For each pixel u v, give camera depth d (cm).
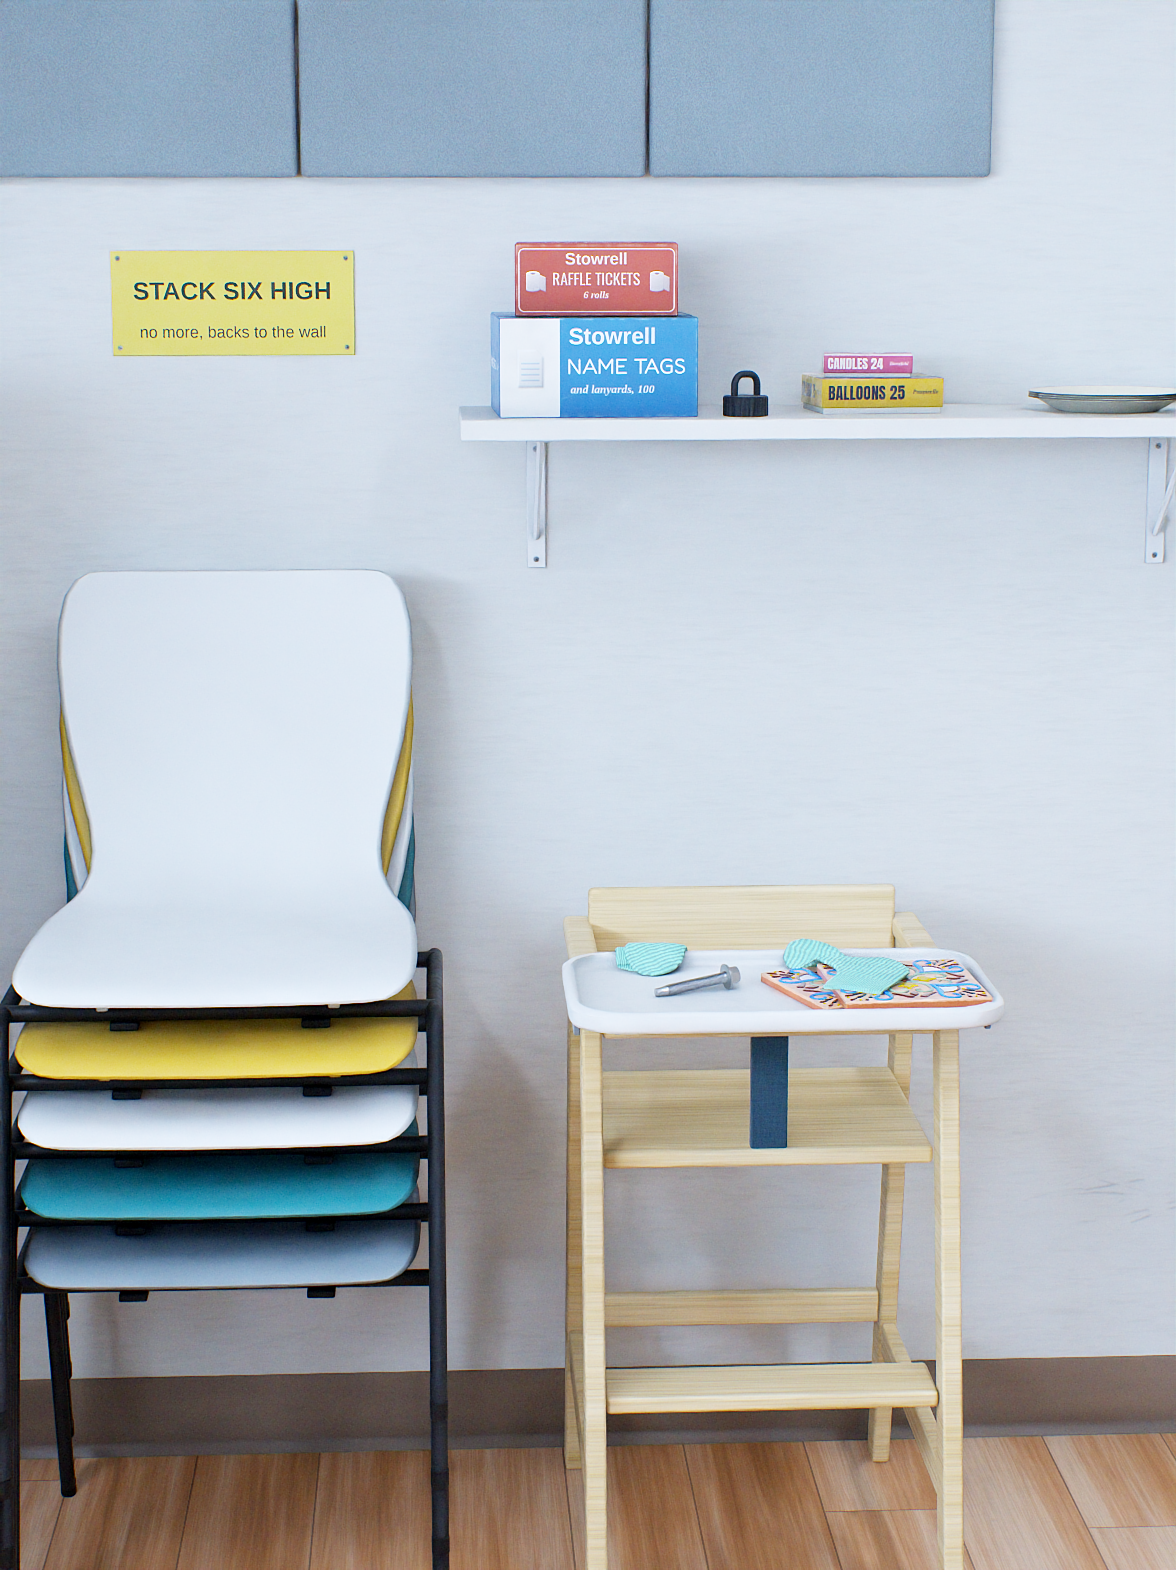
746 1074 334.1
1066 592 345.1
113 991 290.7
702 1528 339.1
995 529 343.1
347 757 330.7
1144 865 352.2
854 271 336.3
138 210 330.6
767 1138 307.3
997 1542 335.5
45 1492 348.8
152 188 330.2
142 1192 297.4
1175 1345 364.7
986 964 353.6
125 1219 294.2
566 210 333.2
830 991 294.4
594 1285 303.4
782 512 341.4
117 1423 358.7
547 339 315.5
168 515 337.6
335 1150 305.0
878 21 328.6
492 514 339.6
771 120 330.1
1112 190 336.1
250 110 326.8
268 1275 297.0
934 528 342.7
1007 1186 359.3
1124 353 339.9
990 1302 362.2
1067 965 354.1
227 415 335.7
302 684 331.0
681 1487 350.0
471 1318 359.0
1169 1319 363.9
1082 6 331.8
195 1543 335.4
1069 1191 359.9
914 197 335.0
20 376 333.6
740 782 347.5
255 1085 303.2
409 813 334.2
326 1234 305.7
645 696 344.8
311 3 324.9
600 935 331.2
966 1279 361.4
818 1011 285.7
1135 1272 362.5
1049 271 337.5
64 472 336.0
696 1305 347.5
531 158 329.5
